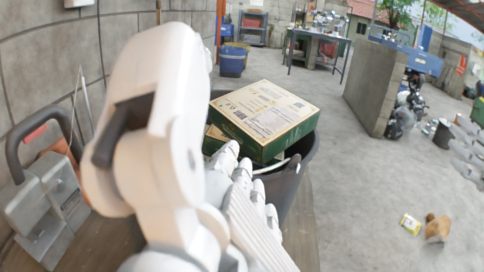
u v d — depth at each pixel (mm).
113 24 646
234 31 7367
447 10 5449
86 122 614
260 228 69
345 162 1863
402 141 2321
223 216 53
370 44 2505
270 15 6934
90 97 616
